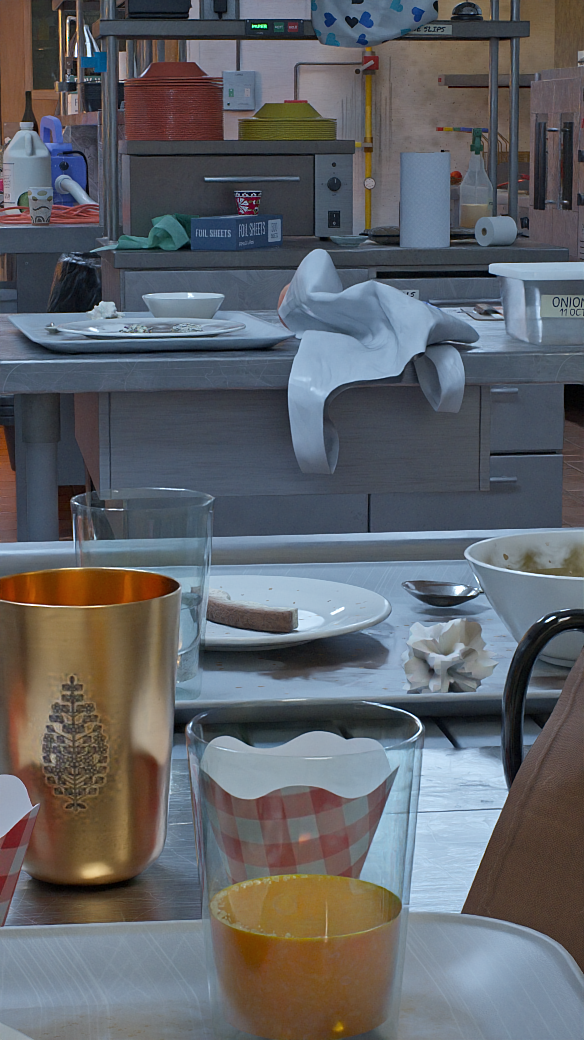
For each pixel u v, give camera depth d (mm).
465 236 5883
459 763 1073
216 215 5974
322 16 5903
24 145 7545
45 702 870
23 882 905
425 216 5693
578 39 11782
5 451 8685
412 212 5701
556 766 842
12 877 835
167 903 880
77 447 6852
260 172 5972
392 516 5738
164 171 5937
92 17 16939
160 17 5954
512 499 5774
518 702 878
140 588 930
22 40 11891
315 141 5975
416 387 3123
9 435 6910
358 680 1243
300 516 5705
